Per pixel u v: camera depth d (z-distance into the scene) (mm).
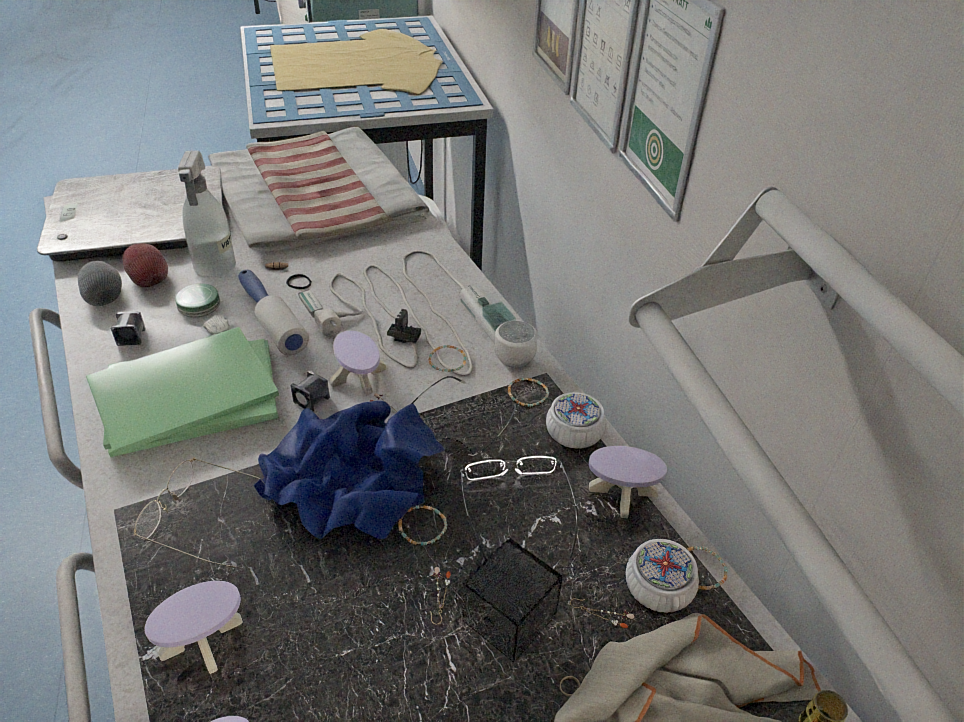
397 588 919
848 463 875
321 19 2609
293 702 814
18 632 1794
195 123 3848
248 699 816
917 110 709
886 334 642
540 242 1852
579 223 1583
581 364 1695
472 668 847
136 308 1317
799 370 938
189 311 1294
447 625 885
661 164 1200
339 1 2586
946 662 773
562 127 1598
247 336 1268
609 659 827
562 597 915
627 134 1298
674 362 784
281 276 1397
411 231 1522
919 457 769
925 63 693
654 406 1358
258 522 987
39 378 1245
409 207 1527
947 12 663
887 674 538
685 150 1111
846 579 588
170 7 5176
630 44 1239
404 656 856
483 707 815
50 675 1719
